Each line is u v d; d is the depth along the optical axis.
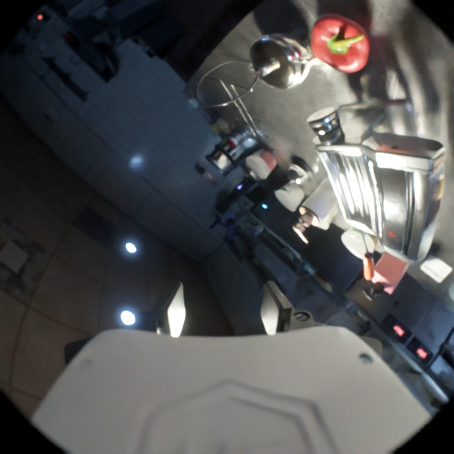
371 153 0.128
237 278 3.280
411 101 0.097
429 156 0.065
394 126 0.150
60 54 0.844
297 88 0.266
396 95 0.113
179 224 3.434
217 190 3.450
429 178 0.074
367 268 0.248
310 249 1.870
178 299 0.101
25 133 1.076
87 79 1.422
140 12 0.652
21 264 0.577
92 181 2.279
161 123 2.398
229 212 2.839
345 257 1.539
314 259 1.766
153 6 0.661
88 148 2.008
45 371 0.277
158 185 2.884
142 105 2.109
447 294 0.158
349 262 1.479
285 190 0.662
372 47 0.083
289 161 0.562
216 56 0.329
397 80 0.093
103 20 0.861
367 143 0.133
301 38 0.151
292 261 2.225
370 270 0.246
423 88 0.066
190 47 1.385
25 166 0.986
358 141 0.152
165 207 3.135
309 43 0.151
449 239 0.135
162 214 3.172
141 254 2.362
